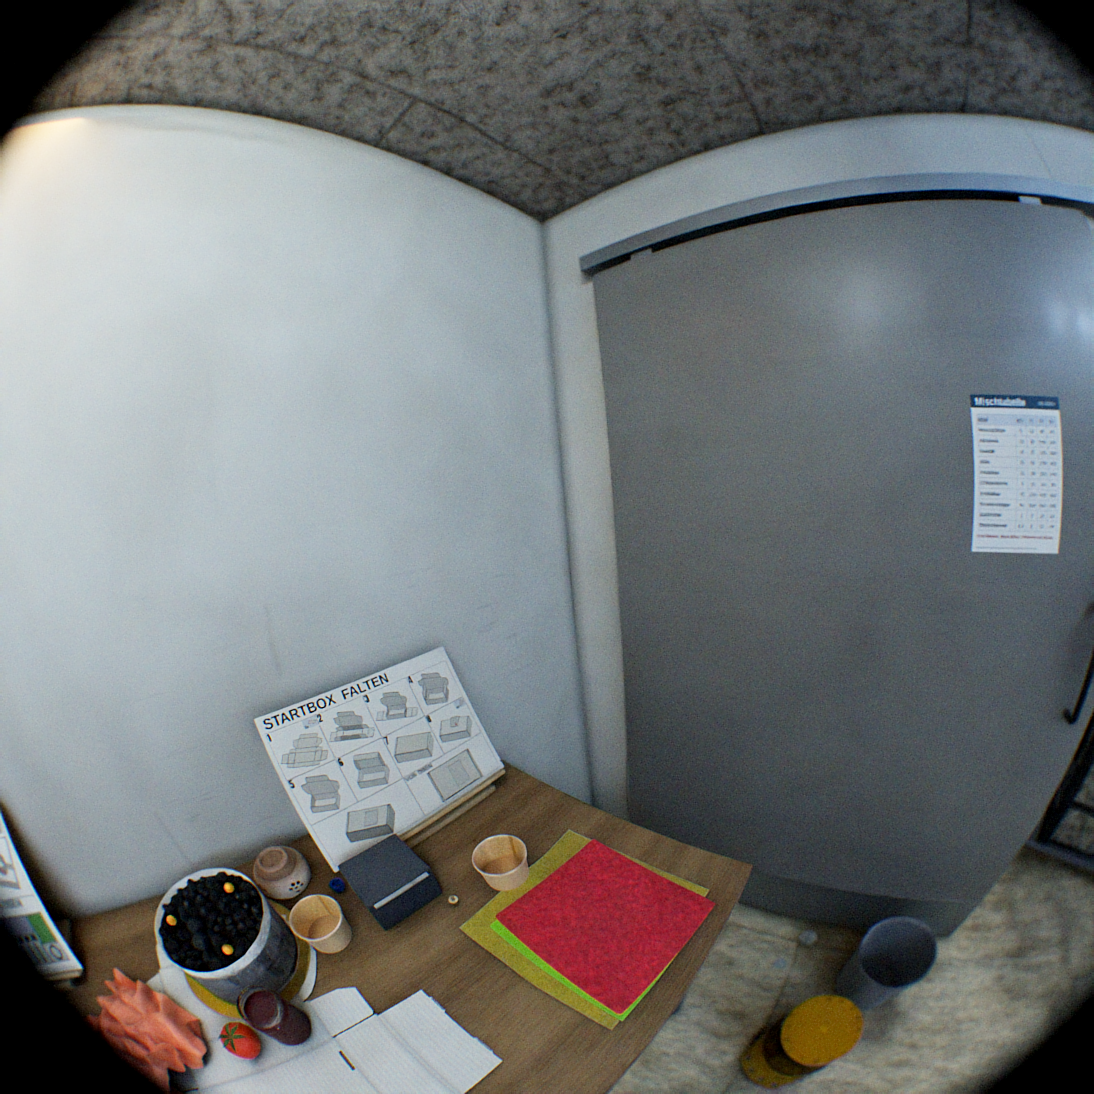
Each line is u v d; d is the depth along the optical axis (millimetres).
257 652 518
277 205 452
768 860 849
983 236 358
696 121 585
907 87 281
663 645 980
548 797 687
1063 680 370
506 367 966
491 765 744
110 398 301
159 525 390
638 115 581
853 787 696
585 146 694
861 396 613
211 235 372
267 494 539
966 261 403
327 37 226
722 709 900
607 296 906
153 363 352
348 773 550
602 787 1283
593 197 915
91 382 268
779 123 541
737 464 796
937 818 548
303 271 532
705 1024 496
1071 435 340
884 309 543
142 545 366
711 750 933
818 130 513
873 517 638
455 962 321
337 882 424
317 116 414
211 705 439
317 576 615
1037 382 373
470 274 847
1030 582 434
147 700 348
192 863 326
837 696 718
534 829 601
